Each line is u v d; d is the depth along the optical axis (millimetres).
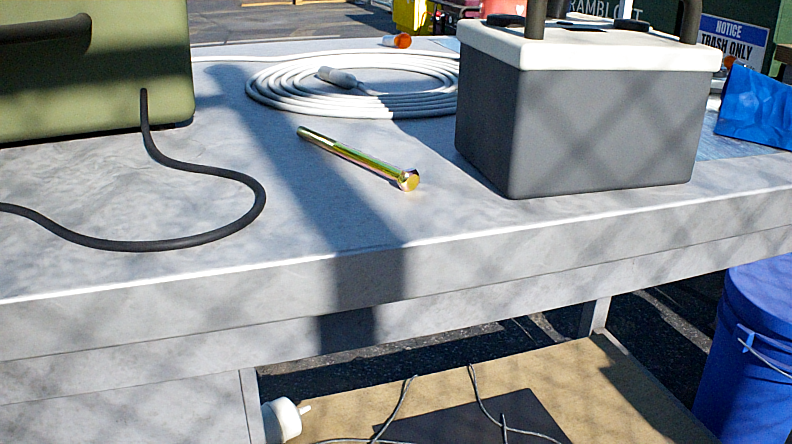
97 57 423
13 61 401
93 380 336
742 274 1065
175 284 284
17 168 405
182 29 439
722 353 1079
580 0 2305
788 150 494
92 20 410
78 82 425
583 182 377
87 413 369
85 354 327
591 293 446
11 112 416
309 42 868
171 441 402
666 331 1518
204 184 383
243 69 697
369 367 1378
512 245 345
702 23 1733
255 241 316
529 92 338
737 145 497
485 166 395
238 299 300
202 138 466
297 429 922
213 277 290
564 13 693
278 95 563
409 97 569
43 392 327
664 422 991
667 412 1013
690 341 1478
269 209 352
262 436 428
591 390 1070
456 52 821
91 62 423
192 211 347
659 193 392
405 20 5446
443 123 514
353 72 686
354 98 563
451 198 373
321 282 312
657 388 1072
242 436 421
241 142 458
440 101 558
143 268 287
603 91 351
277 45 844
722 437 1095
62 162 416
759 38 1540
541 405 1032
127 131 482
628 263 446
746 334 980
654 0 1916
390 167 389
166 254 301
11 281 270
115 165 412
